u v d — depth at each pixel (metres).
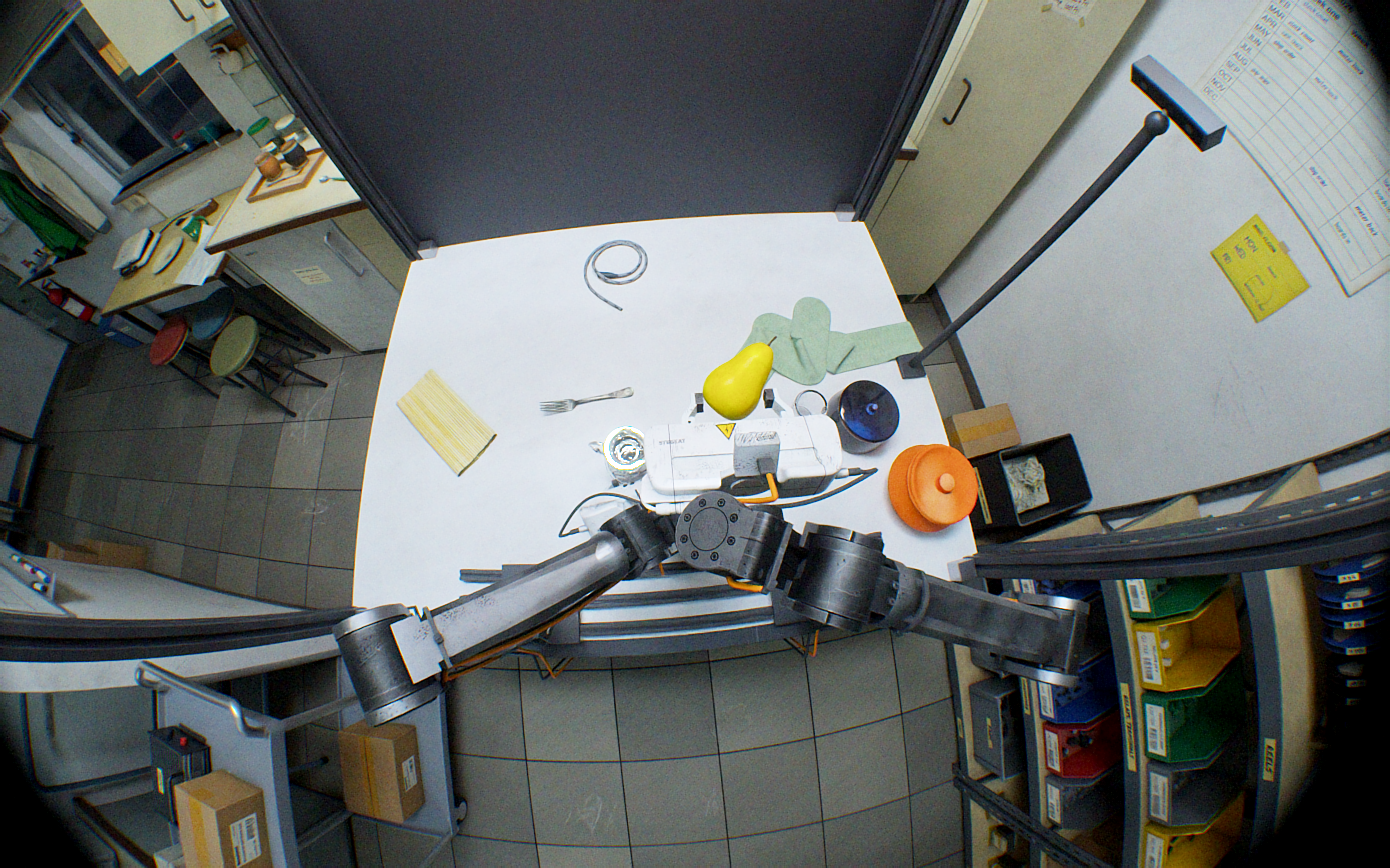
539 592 0.320
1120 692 0.457
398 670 0.220
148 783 0.448
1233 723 0.260
